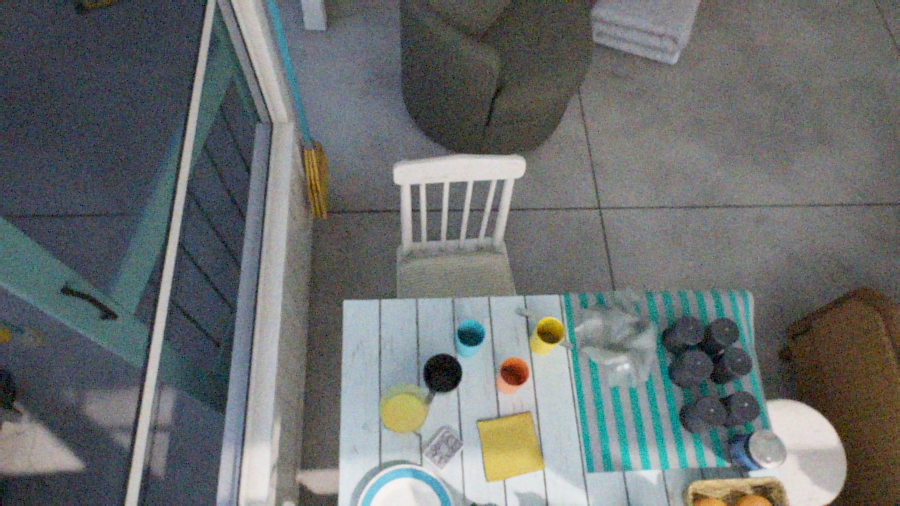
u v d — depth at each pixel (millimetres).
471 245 1997
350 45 2921
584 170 2694
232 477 1493
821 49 3105
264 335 1651
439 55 2166
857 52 3112
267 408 1569
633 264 2509
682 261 2529
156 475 2053
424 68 2296
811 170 2772
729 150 2792
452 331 1564
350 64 2871
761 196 2694
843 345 1953
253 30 1594
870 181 2766
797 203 2690
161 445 2095
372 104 2778
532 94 2302
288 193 1846
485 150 2577
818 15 3211
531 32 2410
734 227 2616
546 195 2626
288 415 1929
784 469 1741
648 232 2579
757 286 2501
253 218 1801
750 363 1470
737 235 2600
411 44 2278
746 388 1543
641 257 2525
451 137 2552
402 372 1510
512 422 1468
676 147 2780
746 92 2949
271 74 1750
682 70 2985
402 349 1535
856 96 2982
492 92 2239
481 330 1476
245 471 1473
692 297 1641
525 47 2374
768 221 2640
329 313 2337
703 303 1635
